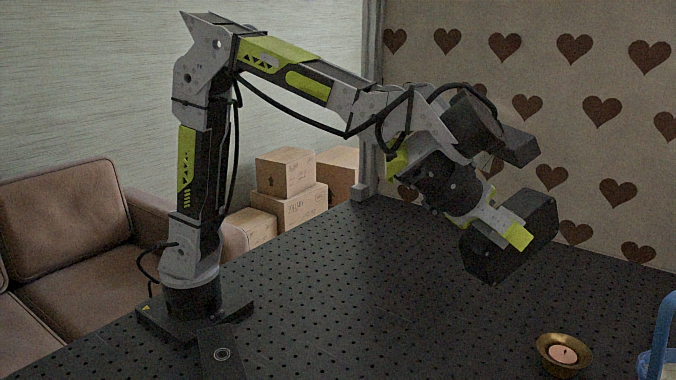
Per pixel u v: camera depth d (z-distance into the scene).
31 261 1.625
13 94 1.752
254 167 2.987
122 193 1.932
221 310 0.715
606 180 0.890
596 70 0.844
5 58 1.699
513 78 0.944
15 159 1.811
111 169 1.877
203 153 0.591
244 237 1.728
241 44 0.506
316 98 0.494
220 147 0.627
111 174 1.872
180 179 0.615
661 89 0.788
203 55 0.532
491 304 0.772
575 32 0.847
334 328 0.712
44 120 1.872
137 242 2.023
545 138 0.940
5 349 1.305
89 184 1.785
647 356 0.497
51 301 1.549
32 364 0.622
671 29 0.753
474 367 0.631
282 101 3.066
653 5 0.759
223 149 0.632
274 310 0.754
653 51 0.779
